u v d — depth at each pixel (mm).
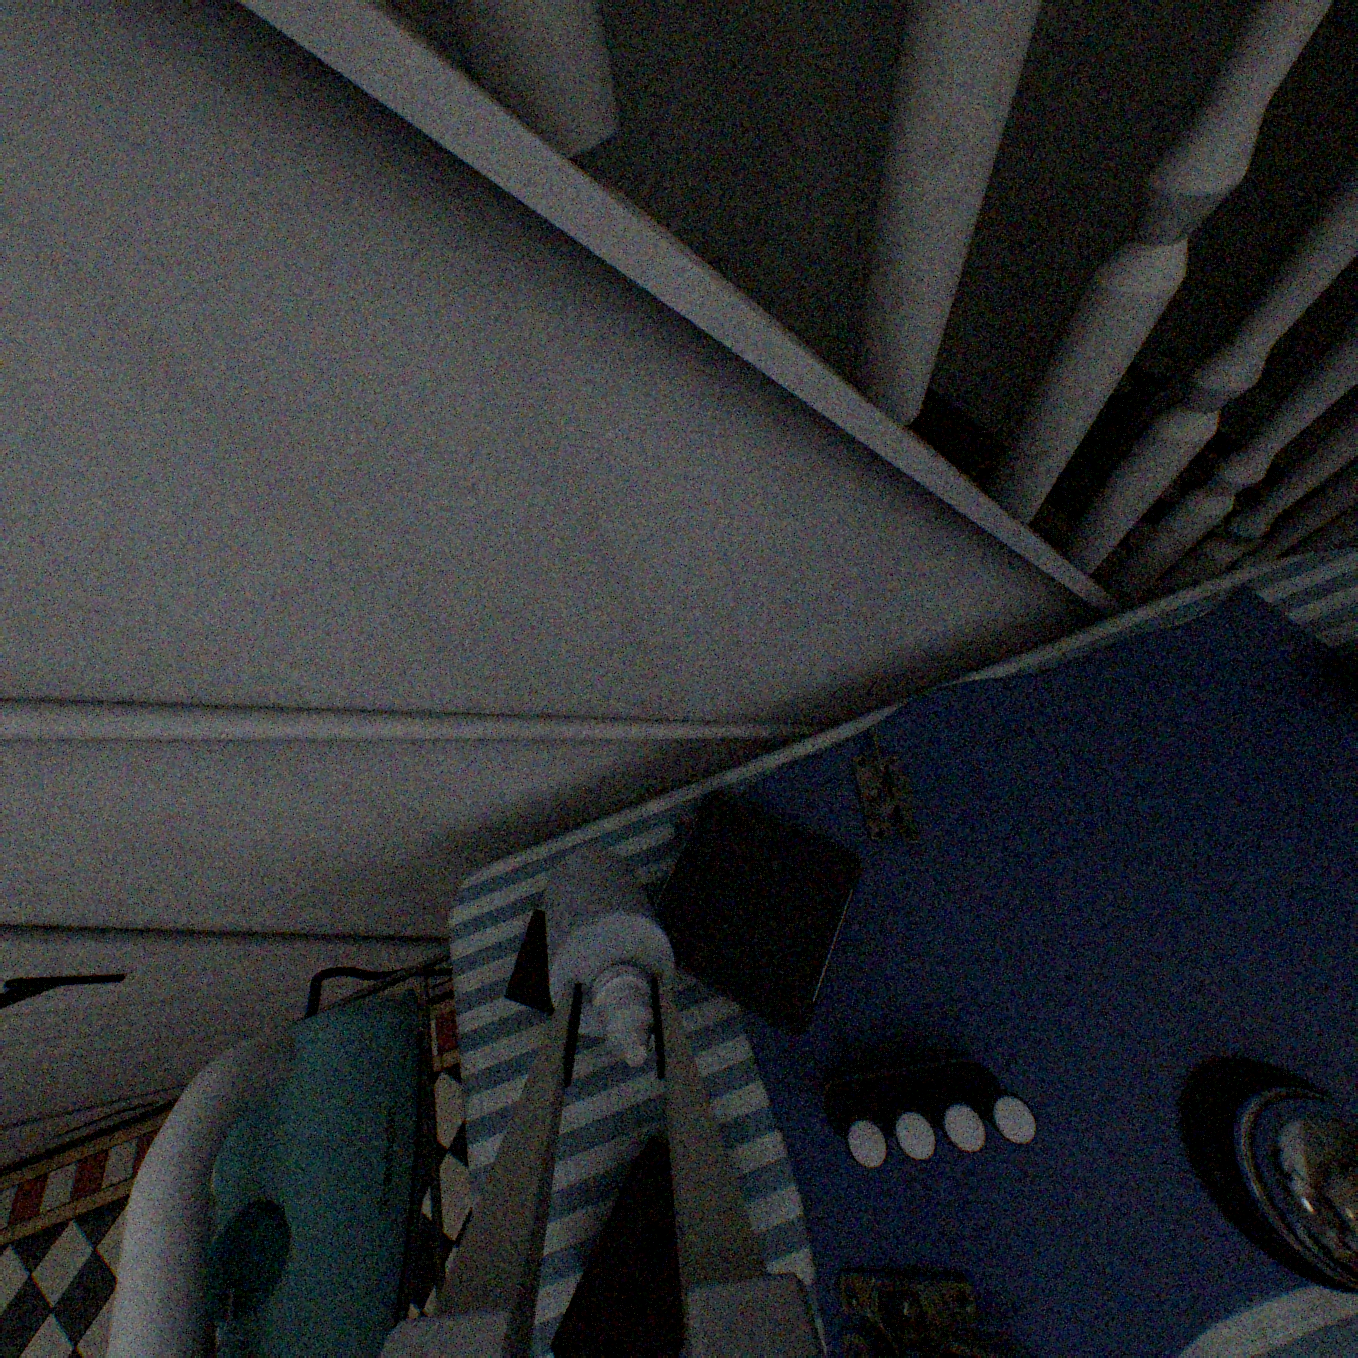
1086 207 992
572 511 179
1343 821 300
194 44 81
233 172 93
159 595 155
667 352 145
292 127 91
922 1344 224
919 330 170
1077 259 1078
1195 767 328
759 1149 273
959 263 157
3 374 105
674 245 126
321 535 156
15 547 131
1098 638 384
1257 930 282
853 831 346
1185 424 283
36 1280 1016
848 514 230
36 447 116
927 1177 256
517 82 99
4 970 327
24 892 261
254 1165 261
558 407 148
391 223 105
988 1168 254
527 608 212
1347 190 201
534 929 305
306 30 77
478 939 355
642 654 269
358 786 284
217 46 82
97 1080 704
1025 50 122
